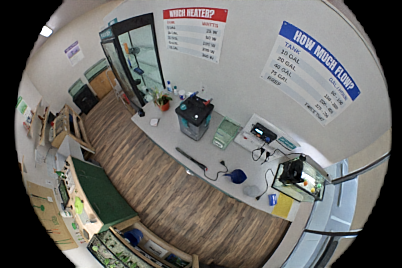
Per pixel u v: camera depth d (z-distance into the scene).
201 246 0.970
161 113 1.057
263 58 0.472
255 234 1.063
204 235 1.089
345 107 0.236
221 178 0.789
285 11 0.186
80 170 0.687
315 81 0.336
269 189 0.740
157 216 1.188
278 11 0.209
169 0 0.372
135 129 1.906
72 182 0.487
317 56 0.241
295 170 0.487
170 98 1.007
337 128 0.346
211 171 0.814
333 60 0.176
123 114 2.062
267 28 0.322
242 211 1.315
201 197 1.426
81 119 1.728
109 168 1.441
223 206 1.363
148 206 1.252
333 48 0.136
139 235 0.803
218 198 1.429
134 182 1.415
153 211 1.222
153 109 1.076
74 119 1.357
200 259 0.809
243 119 0.961
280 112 0.655
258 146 0.735
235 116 0.999
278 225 1.099
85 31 0.727
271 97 0.626
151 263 0.373
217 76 0.776
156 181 1.483
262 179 0.789
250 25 0.360
